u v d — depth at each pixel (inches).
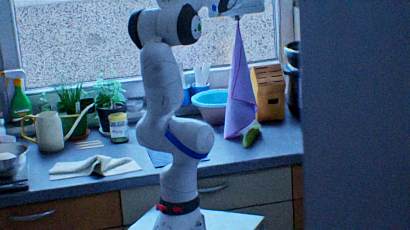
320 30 31.53
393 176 26.64
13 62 133.52
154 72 95.88
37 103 136.19
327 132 32.27
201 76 139.85
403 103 25.18
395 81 25.54
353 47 28.51
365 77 27.82
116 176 116.31
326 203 33.52
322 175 33.55
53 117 126.15
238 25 121.75
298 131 128.41
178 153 99.76
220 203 120.41
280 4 140.00
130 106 136.61
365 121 28.33
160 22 96.59
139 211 118.16
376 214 28.47
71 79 131.85
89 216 116.82
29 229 115.53
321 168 33.56
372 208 28.75
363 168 29.08
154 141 101.07
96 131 134.92
